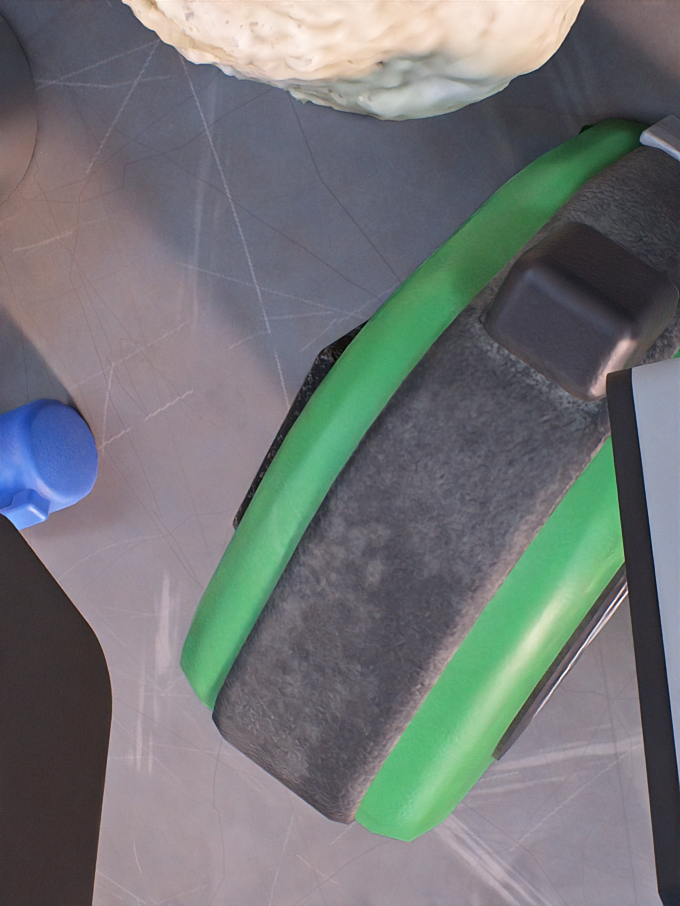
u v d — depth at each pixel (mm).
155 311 283
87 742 129
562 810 281
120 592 308
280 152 263
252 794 310
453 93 211
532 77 241
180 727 312
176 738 314
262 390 279
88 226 283
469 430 189
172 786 318
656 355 196
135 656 311
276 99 260
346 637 197
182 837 322
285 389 277
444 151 251
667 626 96
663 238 205
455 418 189
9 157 277
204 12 198
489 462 188
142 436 293
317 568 196
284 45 199
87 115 276
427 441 190
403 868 300
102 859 334
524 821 285
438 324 194
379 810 207
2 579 122
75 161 280
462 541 189
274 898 317
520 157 246
